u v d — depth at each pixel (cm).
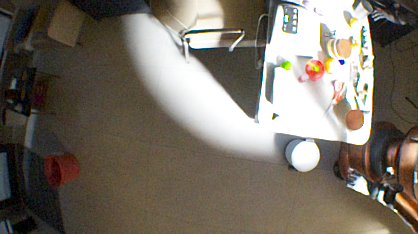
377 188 52.6
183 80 158.0
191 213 158.2
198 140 157.3
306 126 76.8
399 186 46.6
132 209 162.8
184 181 158.4
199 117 157.1
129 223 163.4
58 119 170.3
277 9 69.5
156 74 159.9
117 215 164.4
